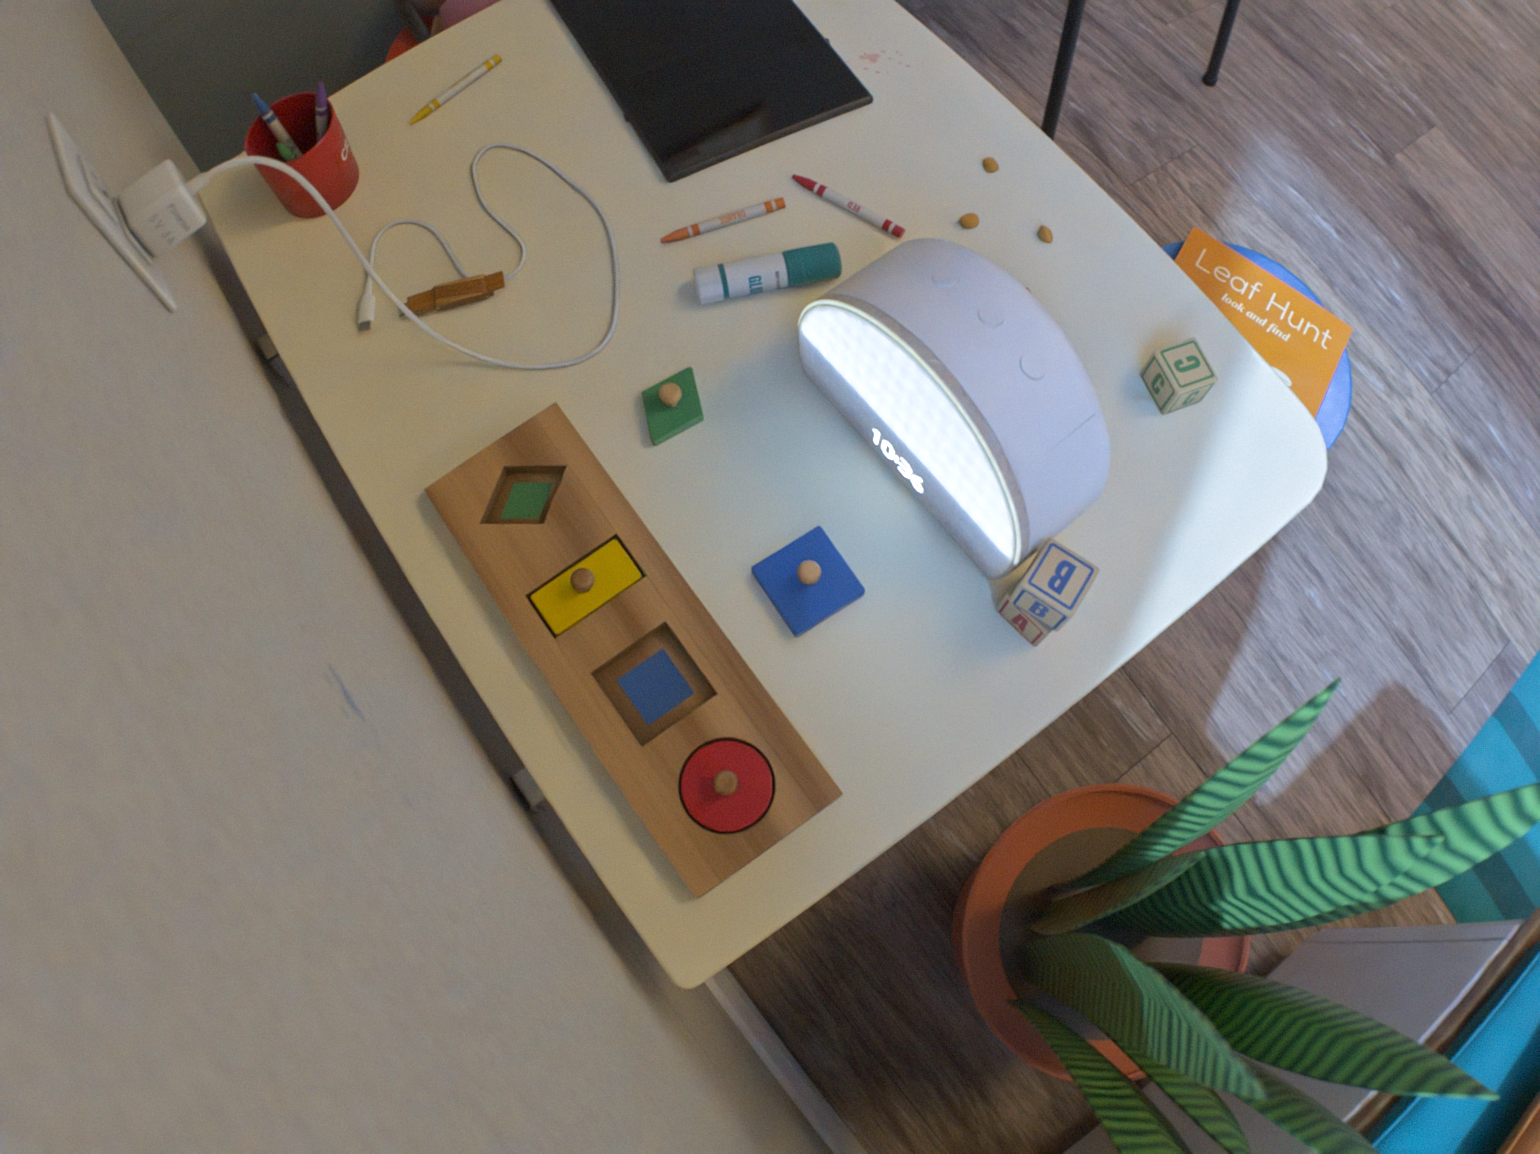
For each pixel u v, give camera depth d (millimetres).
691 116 729
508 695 611
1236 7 1225
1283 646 1124
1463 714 1094
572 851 704
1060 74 1070
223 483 404
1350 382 916
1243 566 1154
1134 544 635
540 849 590
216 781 222
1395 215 1314
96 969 129
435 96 754
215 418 460
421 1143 193
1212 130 1352
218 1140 128
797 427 661
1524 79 1430
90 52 651
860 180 720
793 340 680
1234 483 647
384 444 662
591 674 598
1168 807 848
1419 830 481
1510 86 1420
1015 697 608
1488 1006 576
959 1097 987
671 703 603
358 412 669
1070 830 859
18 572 178
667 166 715
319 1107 166
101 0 815
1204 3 1439
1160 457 653
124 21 858
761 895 576
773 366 674
